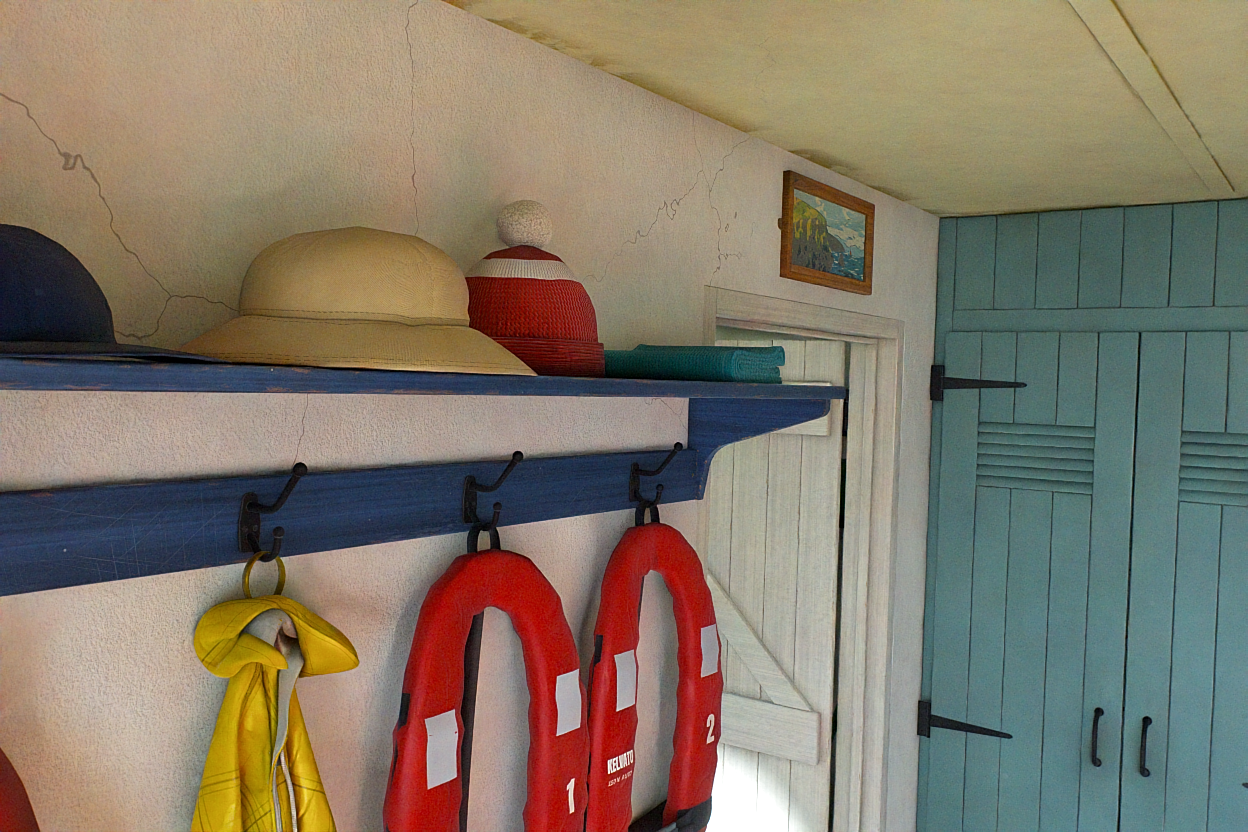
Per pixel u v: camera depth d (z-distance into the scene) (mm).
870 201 2398
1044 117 1748
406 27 1245
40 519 904
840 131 1884
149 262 996
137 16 977
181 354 717
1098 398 2538
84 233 945
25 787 923
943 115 1755
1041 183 2294
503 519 1390
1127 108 1679
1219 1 1218
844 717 2655
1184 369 2439
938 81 1564
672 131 1719
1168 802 2459
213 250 1051
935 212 2704
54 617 937
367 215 1209
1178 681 2445
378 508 1213
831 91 1633
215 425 1060
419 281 926
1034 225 2639
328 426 1176
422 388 914
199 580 1053
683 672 1671
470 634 1332
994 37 1363
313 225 1148
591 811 1466
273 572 1124
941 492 2752
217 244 1054
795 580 2701
